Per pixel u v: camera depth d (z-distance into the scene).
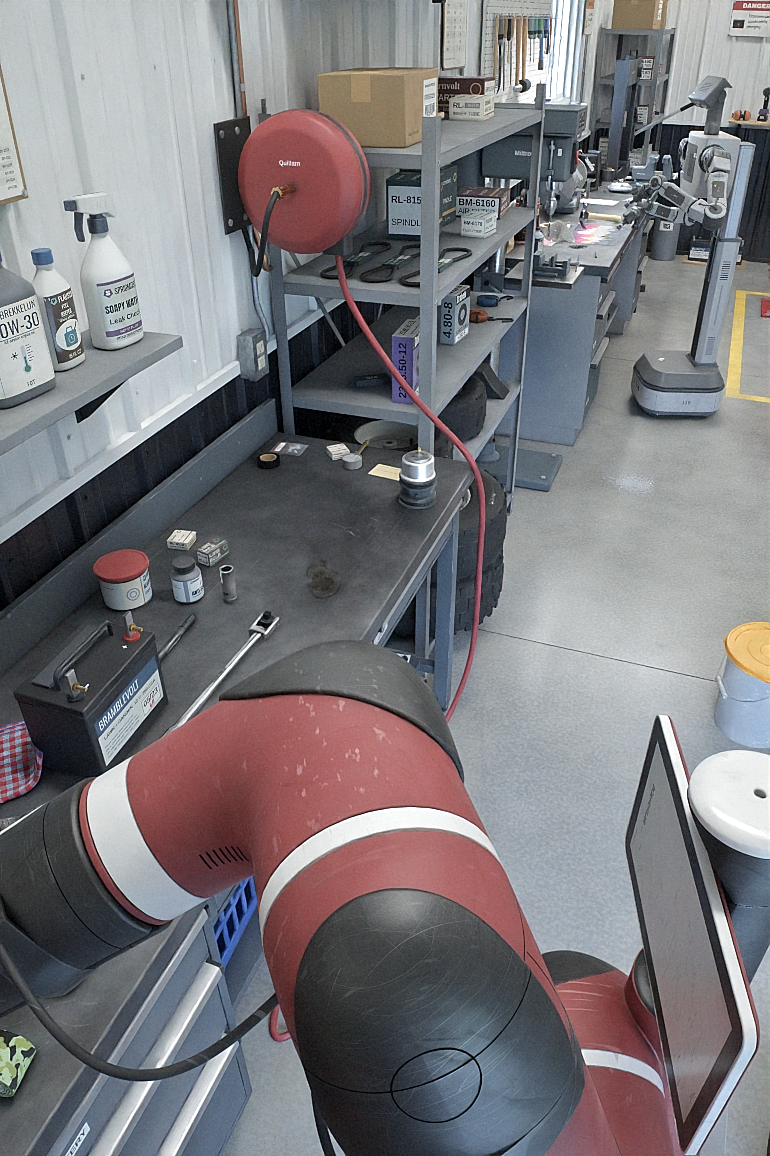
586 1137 0.327
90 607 1.677
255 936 1.798
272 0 1.941
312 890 0.303
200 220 1.866
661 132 6.998
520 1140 0.295
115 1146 1.062
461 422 2.806
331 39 2.246
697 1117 0.494
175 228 1.787
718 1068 0.464
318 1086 0.293
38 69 1.339
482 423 2.913
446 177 2.629
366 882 0.295
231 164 1.886
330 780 0.342
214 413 2.095
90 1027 0.975
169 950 1.083
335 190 1.789
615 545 3.438
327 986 0.278
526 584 3.217
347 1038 0.276
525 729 2.577
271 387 2.351
